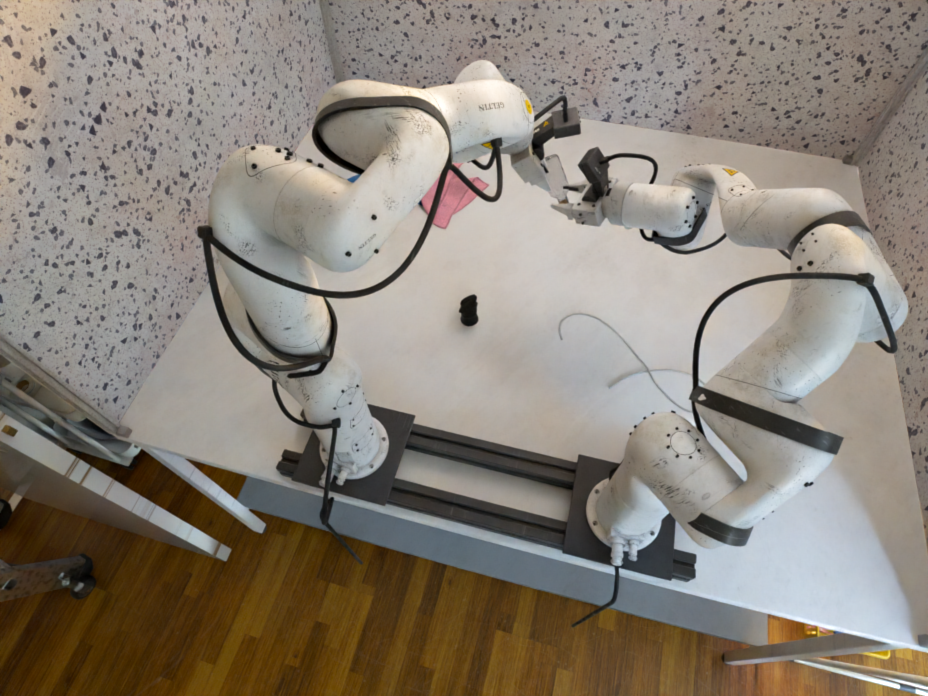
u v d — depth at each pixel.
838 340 0.578
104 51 0.871
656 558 0.885
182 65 1.045
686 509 0.642
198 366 1.153
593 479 0.958
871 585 0.895
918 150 1.190
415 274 1.277
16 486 1.529
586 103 1.543
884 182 1.306
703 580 0.907
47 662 1.571
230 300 0.670
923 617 0.866
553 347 1.162
